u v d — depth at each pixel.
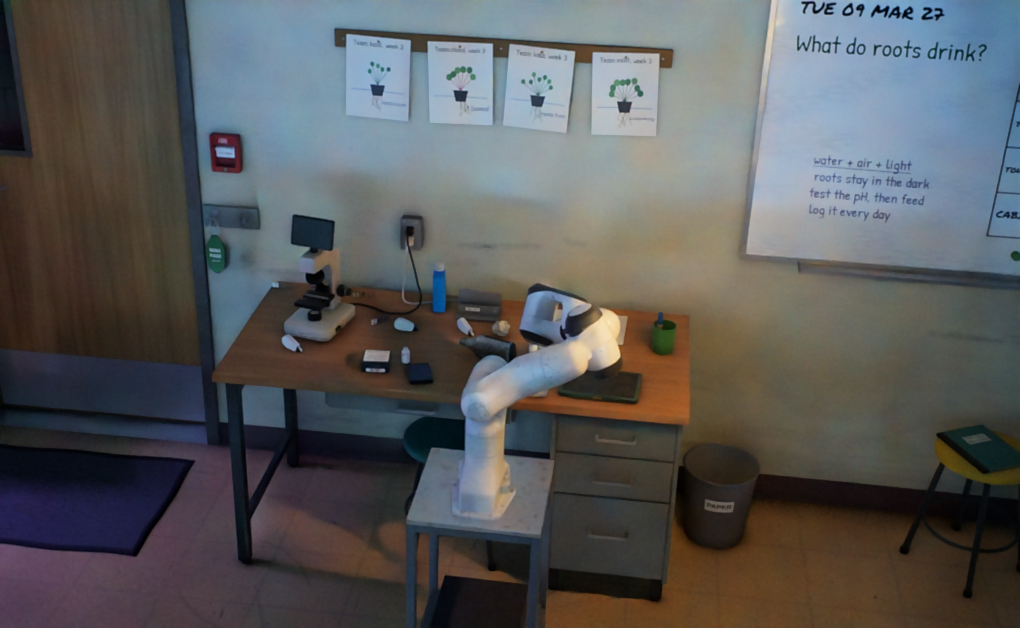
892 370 4.613
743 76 4.216
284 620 4.219
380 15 4.285
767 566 4.541
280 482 4.913
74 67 4.633
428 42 4.290
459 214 4.565
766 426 4.781
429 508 3.646
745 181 4.373
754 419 4.775
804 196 4.355
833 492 4.864
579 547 4.257
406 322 4.388
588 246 4.555
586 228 4.525
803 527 4.752
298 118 4.485
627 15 4.178
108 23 4.543
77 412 5.314
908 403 4.663
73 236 4.940
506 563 4.512
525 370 3.488
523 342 4.354
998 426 4.656
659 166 4.390
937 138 4.209
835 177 4.311
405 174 4.525
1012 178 4.236
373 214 4.609
